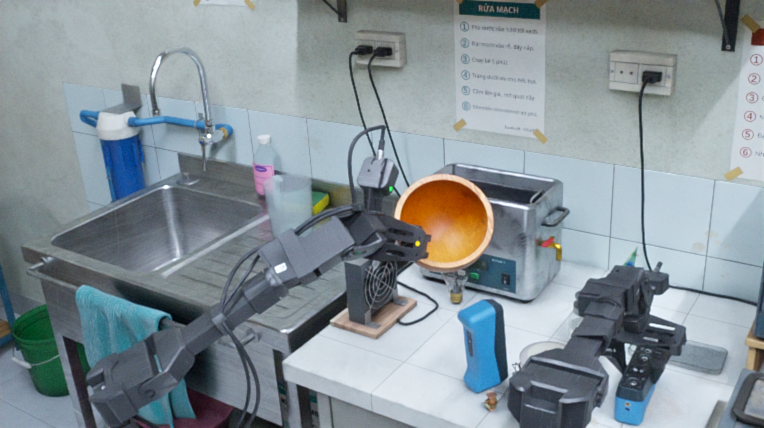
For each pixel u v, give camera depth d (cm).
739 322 155.5
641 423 130.5
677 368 143.4
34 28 261.0
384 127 115.0
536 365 102.0
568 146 173.0
